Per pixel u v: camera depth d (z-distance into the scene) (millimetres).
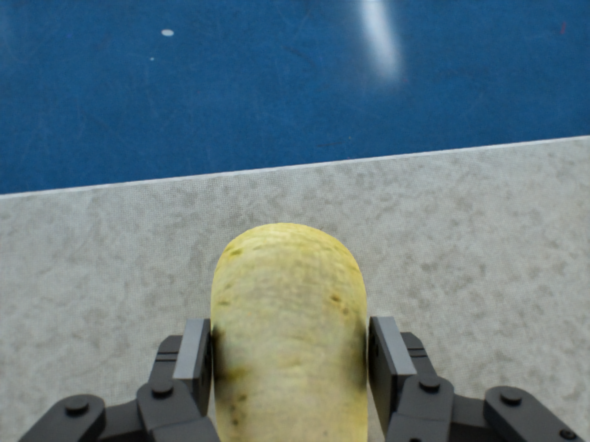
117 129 1219
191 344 181
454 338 239
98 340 228
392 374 168
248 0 1400
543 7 1469
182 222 252
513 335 242
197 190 259
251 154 1219
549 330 244
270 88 1295
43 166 1169
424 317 242
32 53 1284
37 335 227
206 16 1368
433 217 262
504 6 1459
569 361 239
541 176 276
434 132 1280
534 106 1333
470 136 1283
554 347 241
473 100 1326
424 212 263
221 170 1197
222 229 252
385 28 1397
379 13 1416
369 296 244
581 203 272
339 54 1352
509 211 267
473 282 251
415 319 242
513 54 1394
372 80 1327
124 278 239
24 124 1206
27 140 1191
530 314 247
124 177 1173
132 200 254
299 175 266
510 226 264
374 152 1246
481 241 259
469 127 1293
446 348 237
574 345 242
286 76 1313
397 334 189
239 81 1296
